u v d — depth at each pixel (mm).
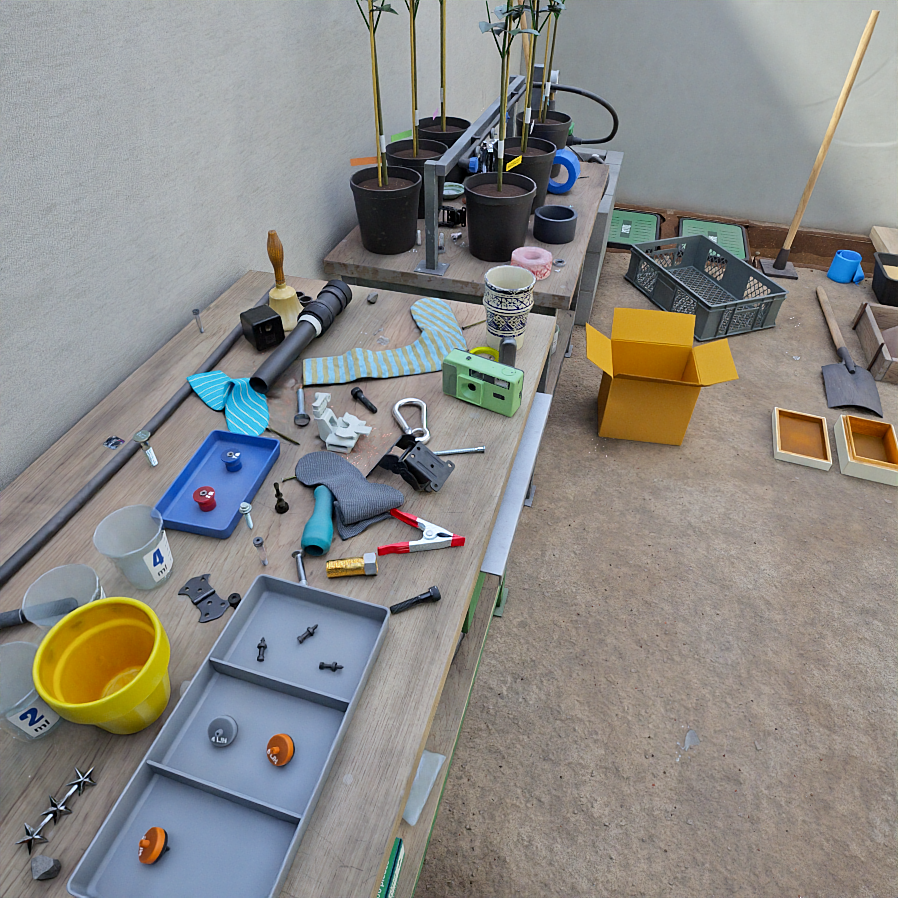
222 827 497
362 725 564
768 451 2076
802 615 1610
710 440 2114
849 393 2247
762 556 1751
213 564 694
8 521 736
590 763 1336
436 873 1182
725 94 3158
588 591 1662
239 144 1133
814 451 2059
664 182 3525
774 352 2515
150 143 923
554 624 1588
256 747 545
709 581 1688
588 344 1986
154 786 519
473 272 1466
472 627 1356
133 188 910
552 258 1525
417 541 704
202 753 540
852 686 1465
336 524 739
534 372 968
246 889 466
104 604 545
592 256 2432
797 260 3484
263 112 1184
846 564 1731
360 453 830
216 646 590
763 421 2191
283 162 1289
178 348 1010
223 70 1046
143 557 623
